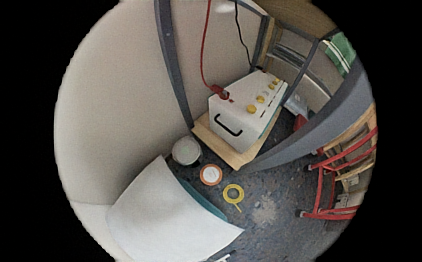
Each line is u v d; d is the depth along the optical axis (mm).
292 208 379
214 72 383
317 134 63
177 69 216
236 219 393
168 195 206
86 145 83
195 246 118
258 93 343
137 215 135
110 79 97
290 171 529
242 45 354
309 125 78
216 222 194
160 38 119
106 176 180
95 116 99
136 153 306
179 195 223
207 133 489
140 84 182
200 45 227
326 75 335
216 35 226
